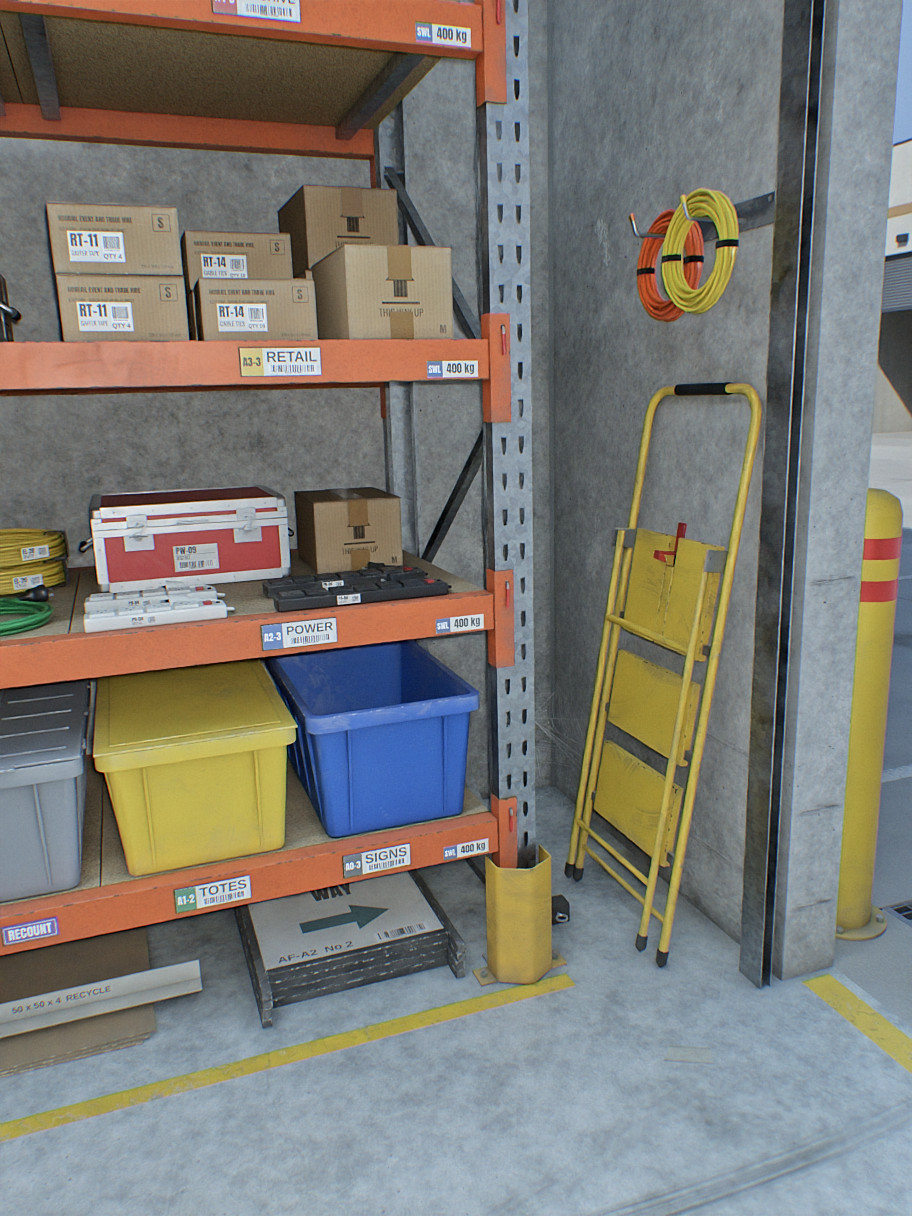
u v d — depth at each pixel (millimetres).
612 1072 1860
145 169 2395
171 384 1668
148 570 2113
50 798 1779
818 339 1810
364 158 2491
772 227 1900
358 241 2102
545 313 2864
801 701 1979
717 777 2288
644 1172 1619
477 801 2197
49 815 1787
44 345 1584
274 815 1958
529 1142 1691
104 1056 1946
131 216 1640
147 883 1863
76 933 1810
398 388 2665
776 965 2143
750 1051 1908
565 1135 1705
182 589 1949
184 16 1558
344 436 2720
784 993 2087
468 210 2714
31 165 2305
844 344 1830
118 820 1853
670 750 2110
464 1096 1807
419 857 2047
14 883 1800
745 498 1995
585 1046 1936
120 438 2505
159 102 2174
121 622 1750
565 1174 1620
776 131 1860
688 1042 1939
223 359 1691
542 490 2982
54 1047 1961
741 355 2035
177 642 1765
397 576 2037
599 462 2684
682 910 2432
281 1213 1558
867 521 2089
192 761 1860
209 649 1789
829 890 2124
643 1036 1961
